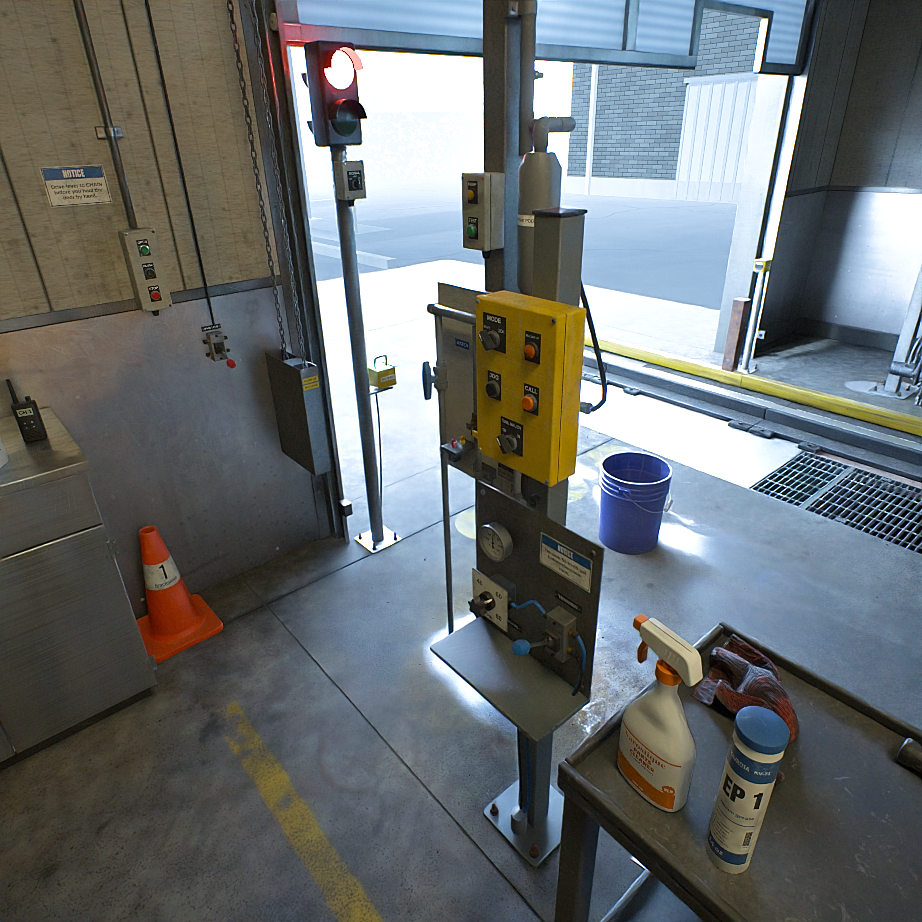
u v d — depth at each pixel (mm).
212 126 2069
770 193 4552
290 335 2490
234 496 2574
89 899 1564
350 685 2151
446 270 8586
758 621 2374
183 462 2387
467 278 8080
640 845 812
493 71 1406
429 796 1783
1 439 1813
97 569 1805
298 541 2860
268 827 1716
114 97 1874
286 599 2560
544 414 1043
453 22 2444
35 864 1644
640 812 858
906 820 839
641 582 2596
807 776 899
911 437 3645
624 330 5823
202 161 2084
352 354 2487
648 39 3161
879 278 5044
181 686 2167
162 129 1980
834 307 5362
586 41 2906
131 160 1955
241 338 2371
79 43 1780
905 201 4758
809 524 2937
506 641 1457
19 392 1968
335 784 1824
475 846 1660
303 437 2418
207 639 2368
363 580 2656
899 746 938
